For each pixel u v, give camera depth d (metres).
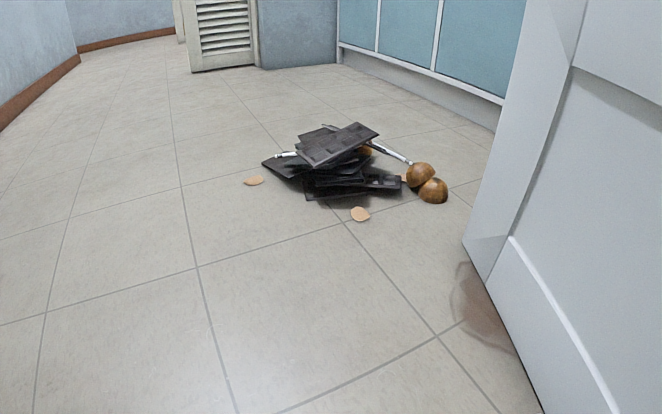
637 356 0.169
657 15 0.133
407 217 0.519
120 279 0.399
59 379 0.275
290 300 0.386
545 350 0.269
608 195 0.205
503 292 0.351
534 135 0.286
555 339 0.256
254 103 0.968
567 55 0.224
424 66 0.958
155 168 0.645
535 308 0.290
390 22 1.028
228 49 1.349
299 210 0.530
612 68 0.180
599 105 0.205
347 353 0.330
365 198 0.560
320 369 0.315
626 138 0.183
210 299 0.383
